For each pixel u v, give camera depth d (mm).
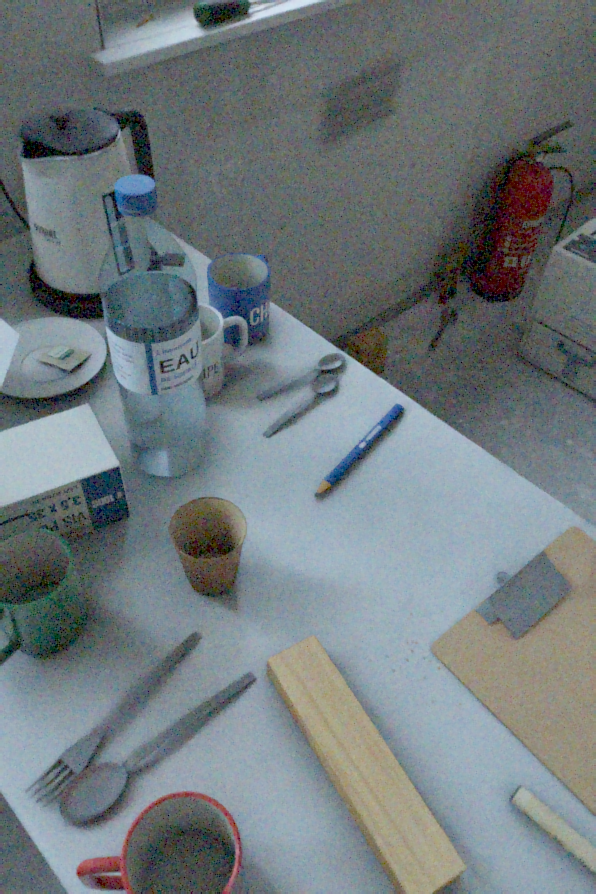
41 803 594
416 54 1601
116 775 609
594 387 1972
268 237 1599
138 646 688
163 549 759
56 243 933
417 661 690
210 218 1446
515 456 1862
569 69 2105
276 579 742
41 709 645
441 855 557
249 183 1467
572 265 1827
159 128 1245
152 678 660
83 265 951
